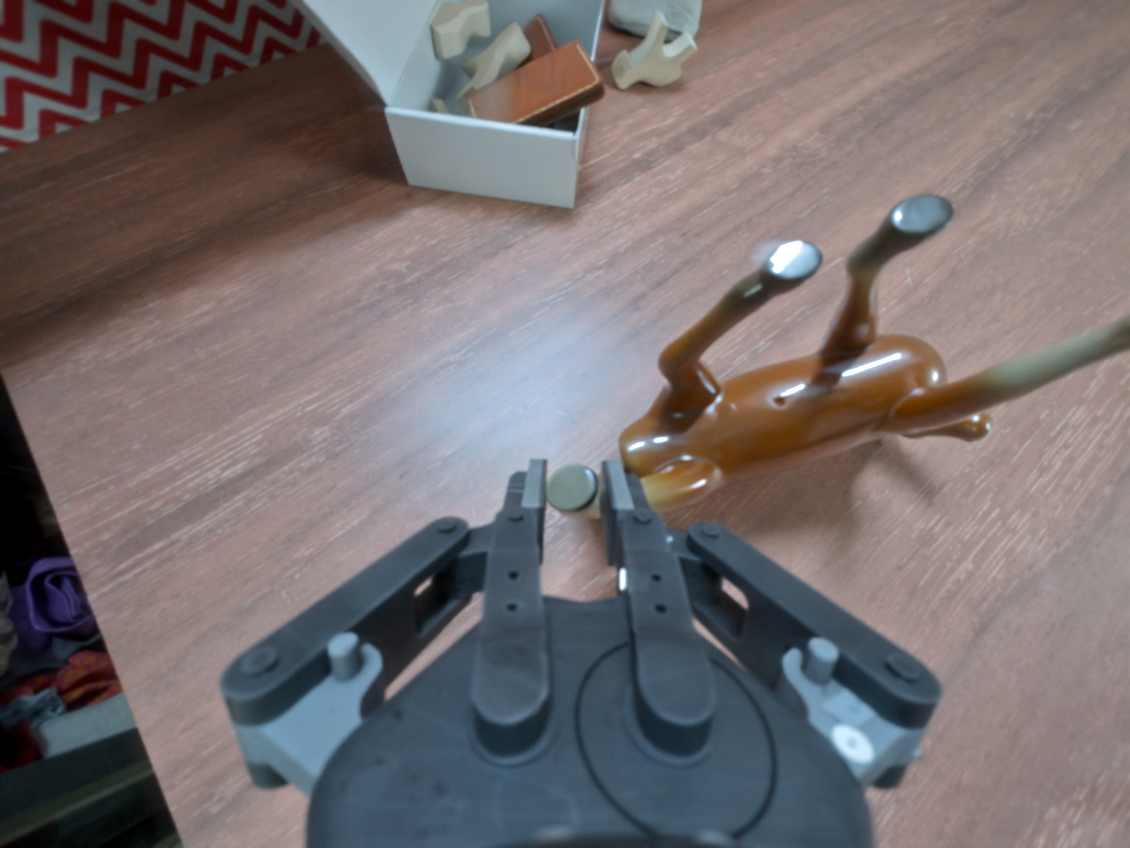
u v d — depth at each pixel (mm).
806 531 276
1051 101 481
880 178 413
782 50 489
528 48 388
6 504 782
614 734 67
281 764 72
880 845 217
